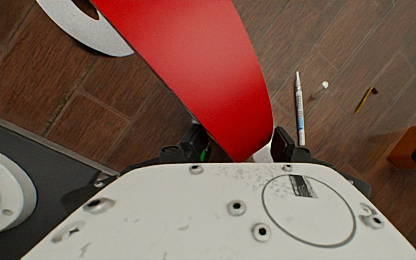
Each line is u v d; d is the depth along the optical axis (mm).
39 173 123
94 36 133
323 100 211
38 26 133
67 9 120
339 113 222
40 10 131
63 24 123
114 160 170
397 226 316
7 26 129
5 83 137
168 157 59
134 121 166
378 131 246
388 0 199
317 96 208
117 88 156
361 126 236
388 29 208
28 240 133
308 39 187
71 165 127
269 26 174
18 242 131
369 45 207
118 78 154
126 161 173
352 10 191
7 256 132
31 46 135
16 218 120
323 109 214
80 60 144
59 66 142
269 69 185
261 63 181
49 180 126
